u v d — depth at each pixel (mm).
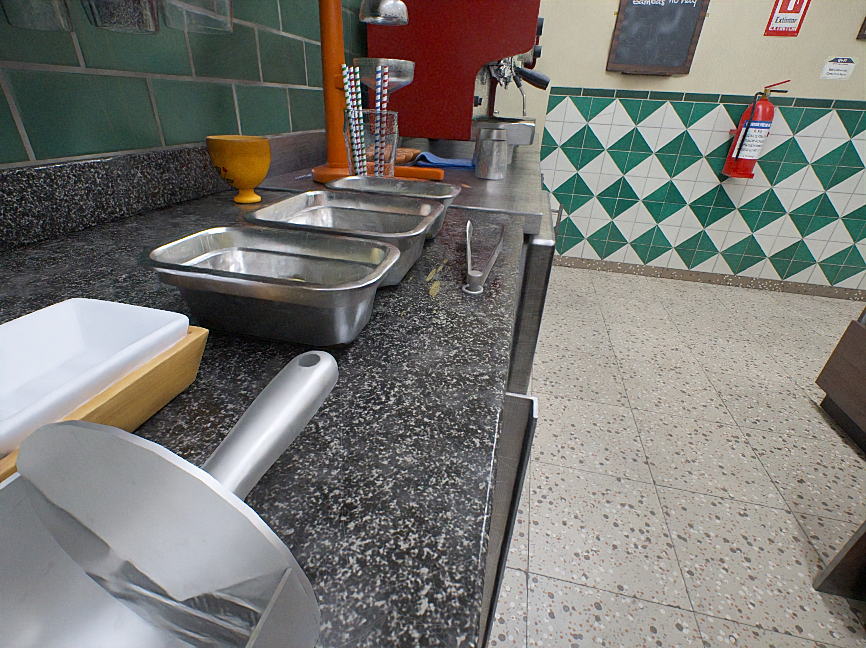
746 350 2181
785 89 2435
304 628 102
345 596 161
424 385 281
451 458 225
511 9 1124
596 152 2792
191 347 249
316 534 183
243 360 297
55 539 135
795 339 2315
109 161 559
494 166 1027
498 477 379
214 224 589
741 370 2007
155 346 228
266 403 157
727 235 2850
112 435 95
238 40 789
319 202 510
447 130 1295
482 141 1024
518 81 1228
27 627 126
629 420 1644
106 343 257
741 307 2668
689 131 2627
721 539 1202
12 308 348
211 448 223
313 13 1025
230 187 795
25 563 128
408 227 497
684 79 2515
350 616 154
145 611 141
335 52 835
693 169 2717
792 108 2467
